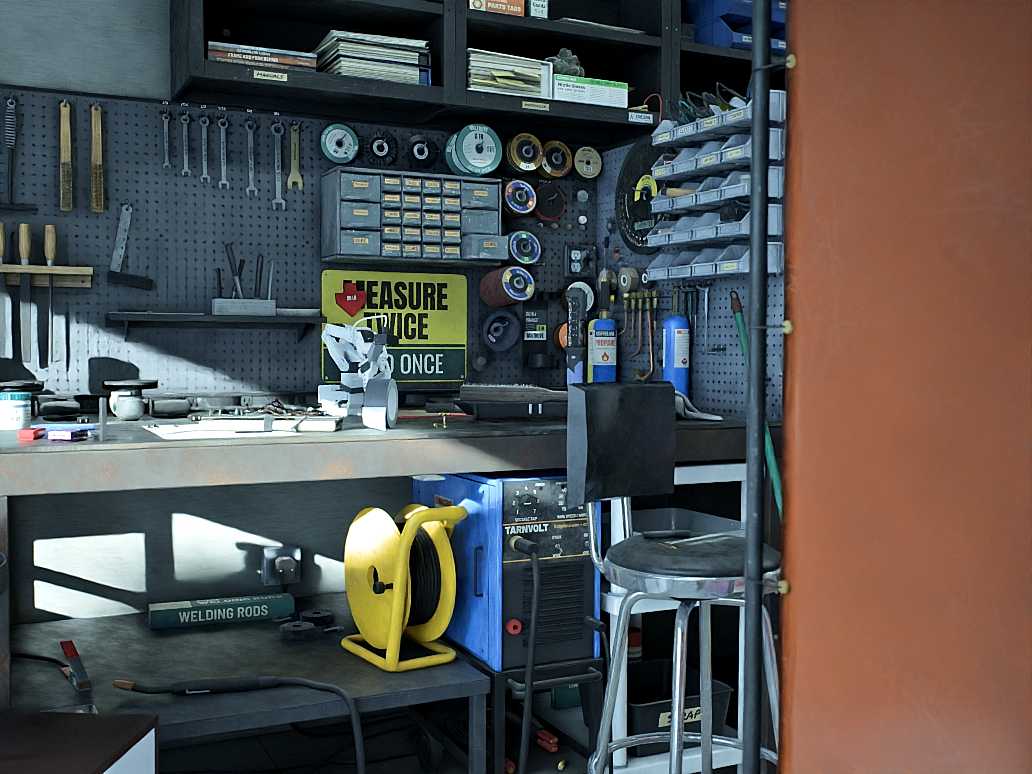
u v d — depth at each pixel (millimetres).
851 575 981
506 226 3431
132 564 2996
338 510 3248
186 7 2727
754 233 1077
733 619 3911
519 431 2418
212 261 3038
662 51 3295
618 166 3447
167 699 2259
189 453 2108
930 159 893
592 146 3556
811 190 1019
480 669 3476
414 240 3159
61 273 2808
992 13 838
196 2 2693
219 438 2162
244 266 3078
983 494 849
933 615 895
